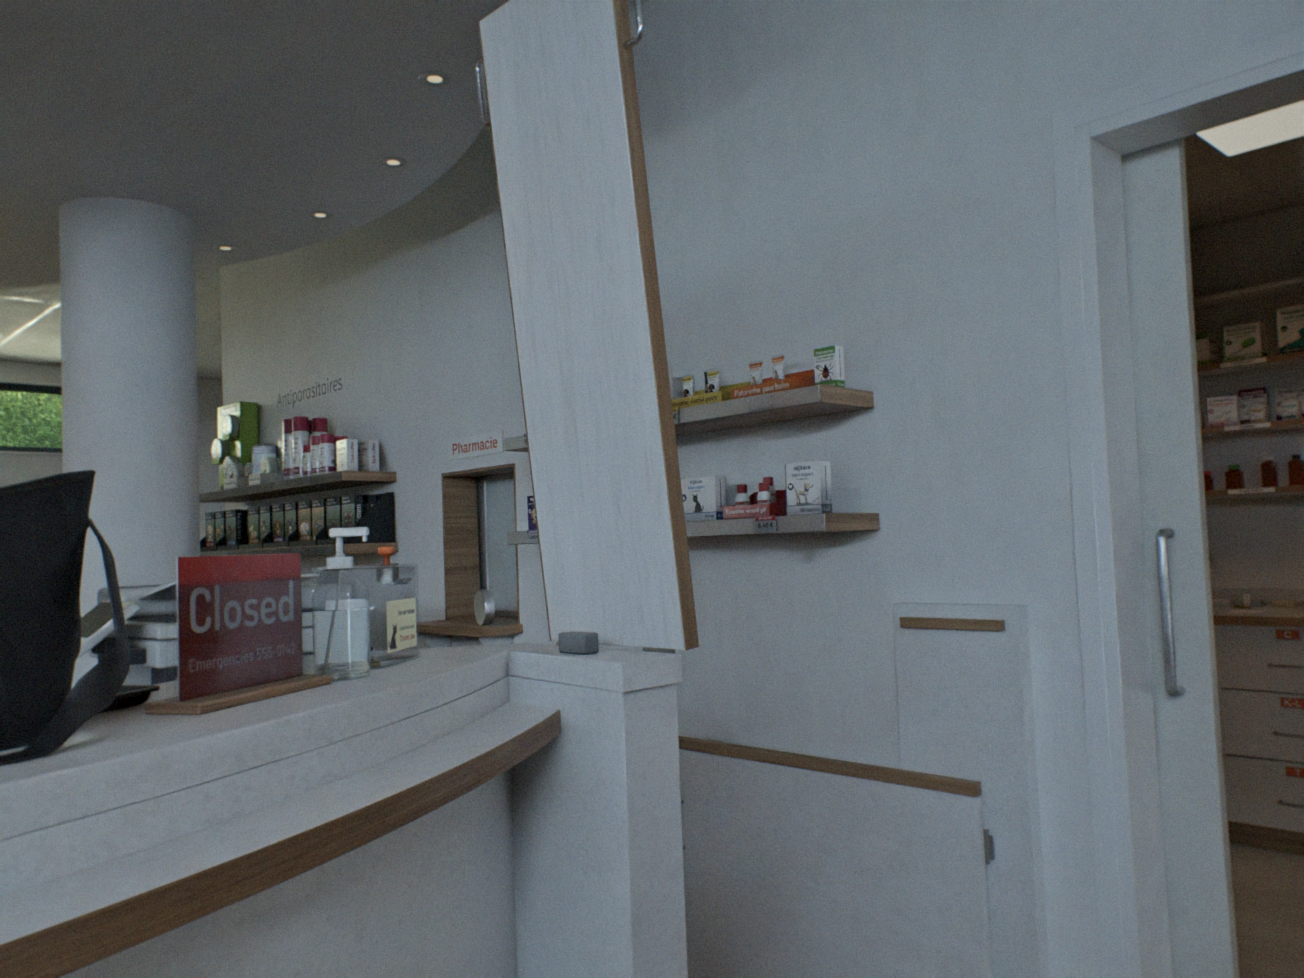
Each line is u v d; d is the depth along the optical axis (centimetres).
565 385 154.7
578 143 147.3
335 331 438.6
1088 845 204.6
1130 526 207.8
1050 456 210.5
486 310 357.2
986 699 215.6
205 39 228.5
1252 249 447.3
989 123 220.9
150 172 304.7
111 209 324.1
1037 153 213.1
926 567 231.0
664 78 293.4
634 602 148.3
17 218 341.5
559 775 145.9
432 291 382.7
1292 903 338.2
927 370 231.2
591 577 154.7
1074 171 206.9
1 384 793.9
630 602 148.9
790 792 247.6
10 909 70.2
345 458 391.7
